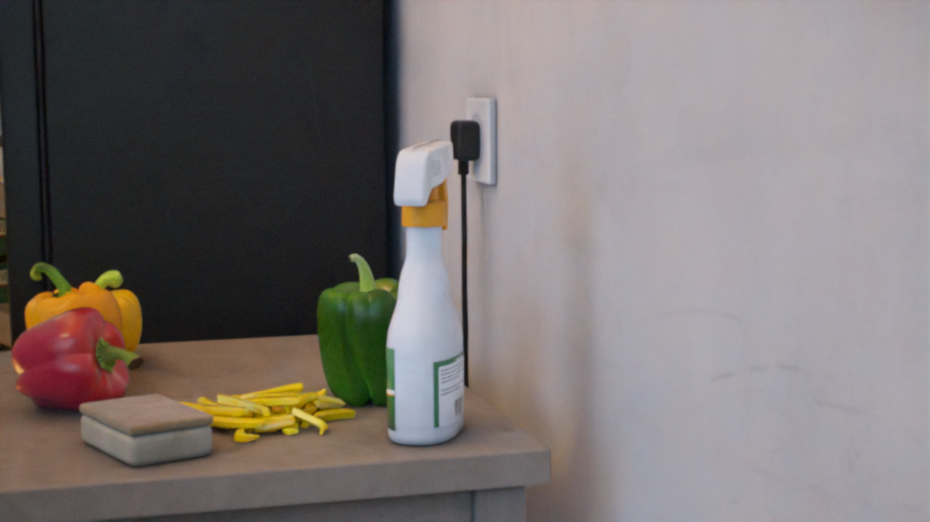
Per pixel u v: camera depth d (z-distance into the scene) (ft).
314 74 6.123
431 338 3.768
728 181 3.282
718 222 3.339
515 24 4.708
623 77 3.850
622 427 3.955
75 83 5.887
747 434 3.241
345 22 6.132
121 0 5.897
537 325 4.614
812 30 2.898
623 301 3.912
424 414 3.781
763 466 3.173
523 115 4.666
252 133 6.084
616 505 4.020
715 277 3.365
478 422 4.058
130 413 3.737
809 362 2.962
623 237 3.894
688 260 3.504
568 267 4.317
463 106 5.328
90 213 5.955
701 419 3.469
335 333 4.204
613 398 4.010
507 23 4.788
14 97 5.840
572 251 4.278
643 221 3.759
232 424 3.925
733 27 3.228
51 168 5.898
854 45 2.751
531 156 4.605
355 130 6.191
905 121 2.598
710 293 3.394
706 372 3.432
